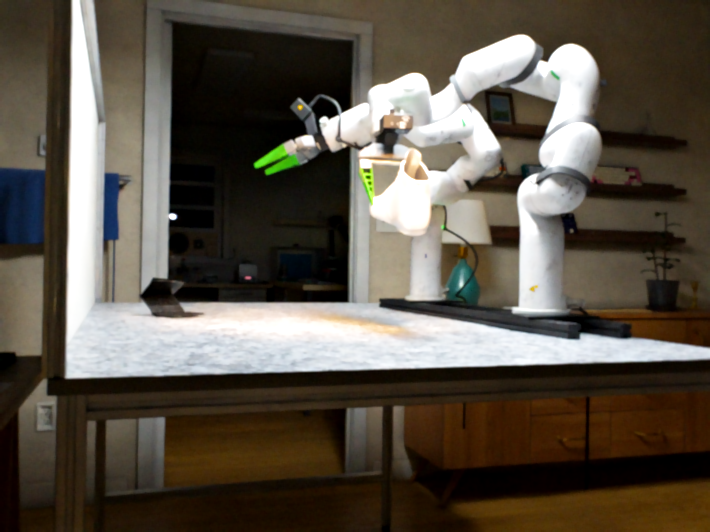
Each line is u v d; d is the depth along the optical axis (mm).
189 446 3783
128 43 2901
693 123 3732
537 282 1539
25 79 2788
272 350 1103
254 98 6199
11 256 2774
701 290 3748
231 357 1011
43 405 2805
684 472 3459
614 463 3580
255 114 6591
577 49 1552
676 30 3699
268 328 1488
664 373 1081
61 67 807
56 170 802
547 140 1557
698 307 3509
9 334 2772
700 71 3745
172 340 1221
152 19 2916
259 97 6158
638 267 3631
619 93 3597
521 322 1518
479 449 2874
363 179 1575
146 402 849
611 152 3583
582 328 1511
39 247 2804
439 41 3306
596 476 3365
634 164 3624
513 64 1609
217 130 7352
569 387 1037
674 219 3697
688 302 3723
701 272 3748
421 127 1836
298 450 3741
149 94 2913
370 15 3207
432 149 3296
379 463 3213
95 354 1017
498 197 3397
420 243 2142
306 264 7429
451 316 1839
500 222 3400
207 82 5506
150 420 2915
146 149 2910
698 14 3740
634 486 3218
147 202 2911
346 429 3217
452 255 3327
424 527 2662
